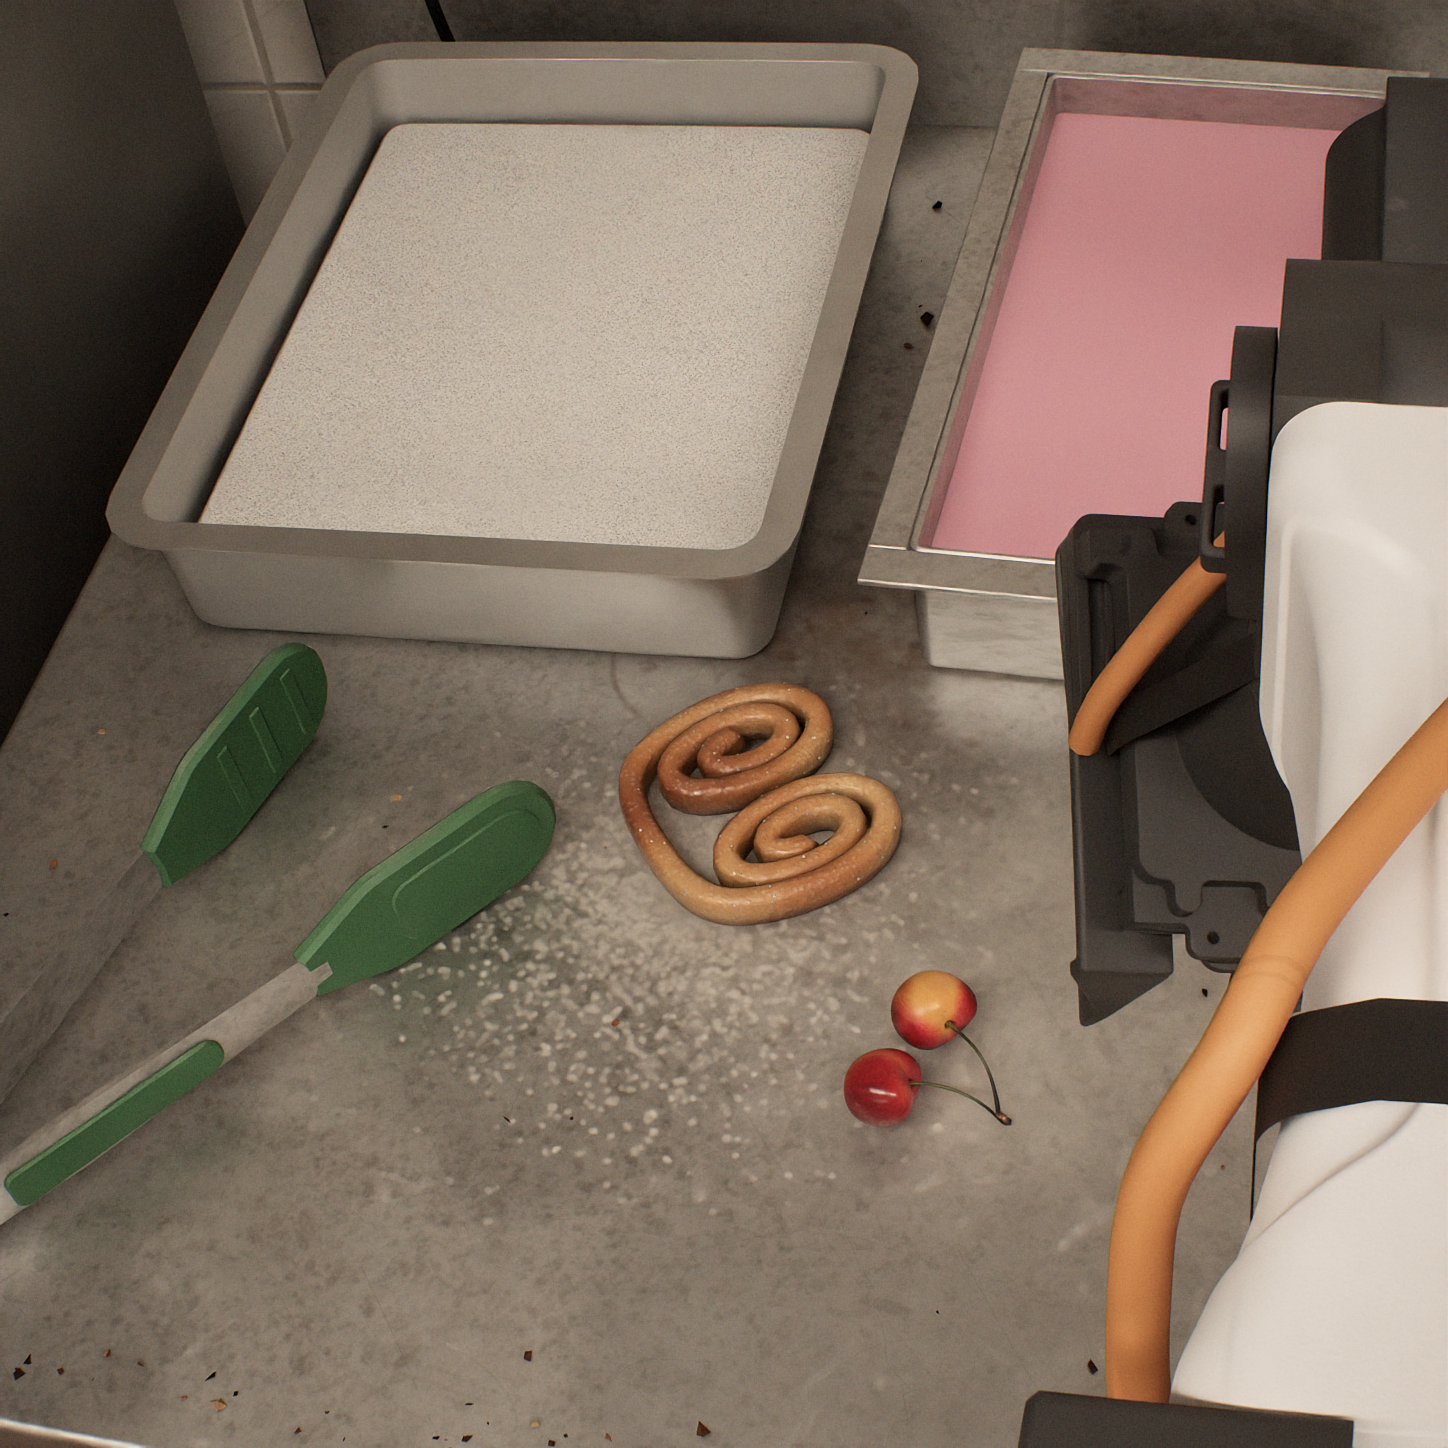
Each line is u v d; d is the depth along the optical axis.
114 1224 0.834
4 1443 0.799
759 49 1.112
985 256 1.003
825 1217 0.803
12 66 1.020
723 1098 0.837
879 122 1.065
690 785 0.909
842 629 0.967
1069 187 1.059
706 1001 0.864
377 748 0.958
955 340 0.973
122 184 1.123
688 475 0.981
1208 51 1.104
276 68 1.250
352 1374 0.787
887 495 0.922
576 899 0.899
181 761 0.901
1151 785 0.538
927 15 1.123
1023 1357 0.763
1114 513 0.931
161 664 1.002
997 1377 0.759
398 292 1.078
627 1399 0.770
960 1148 0.813
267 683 0.924
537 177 1.119
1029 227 1.044
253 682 0.920
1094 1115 0.815
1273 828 0.529
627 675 0.966
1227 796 0.530
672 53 1.119
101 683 1.000
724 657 0.960
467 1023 0.870
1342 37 1.082
